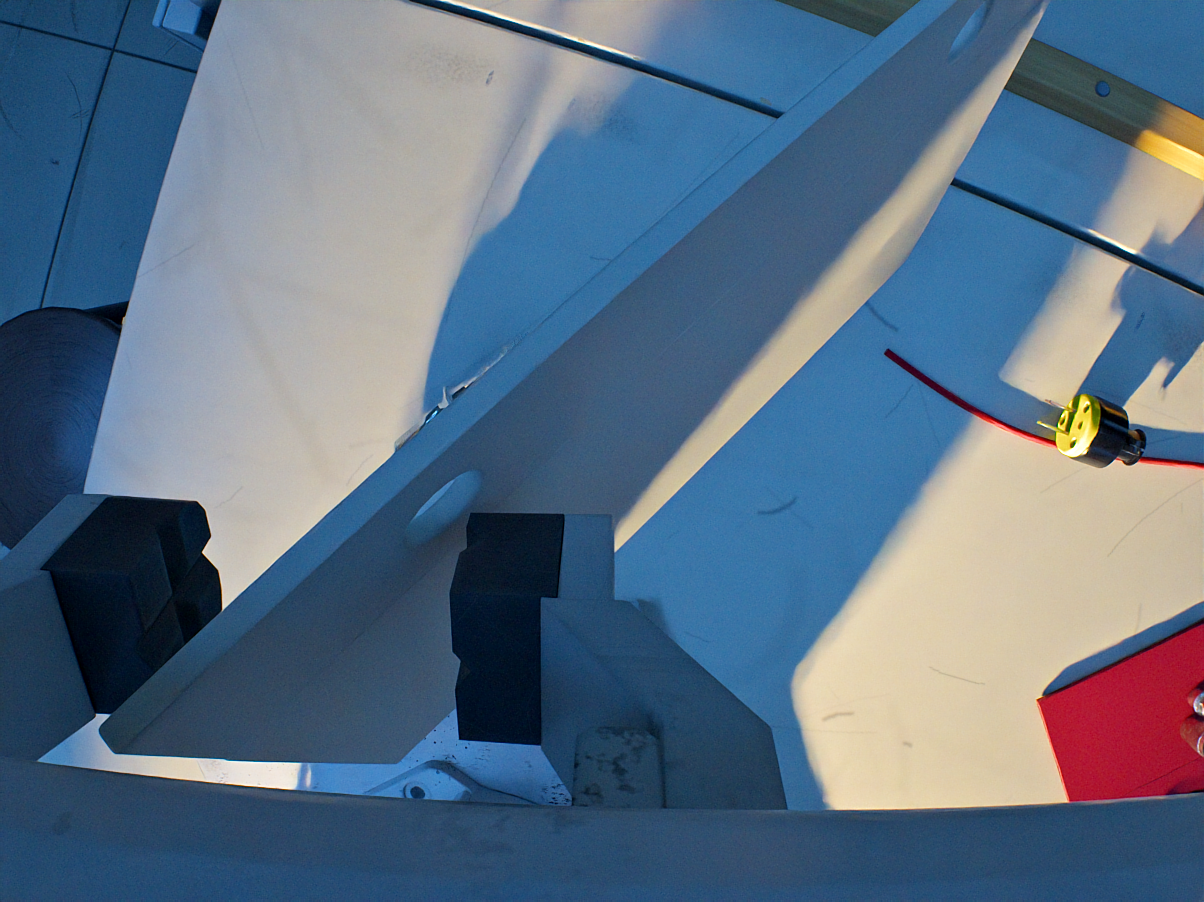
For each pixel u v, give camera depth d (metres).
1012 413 0.478
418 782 0.508
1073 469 0.479
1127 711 0.491
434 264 0.492
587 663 0.071
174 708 0.072
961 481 0.486
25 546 0.081
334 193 0.490
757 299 0.123
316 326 0.502
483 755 0.510
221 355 0.508
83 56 1.244
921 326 0.476
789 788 0.518
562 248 0.485
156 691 0.071
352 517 0.075
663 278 0.088
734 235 0.095
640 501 0.166
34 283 1.300
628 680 0.067
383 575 0.088
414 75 0.478
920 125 0.123
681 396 0.130
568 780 0.081
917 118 0.119
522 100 0.476
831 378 0.484
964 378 0.478
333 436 0.510
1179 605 0.485
